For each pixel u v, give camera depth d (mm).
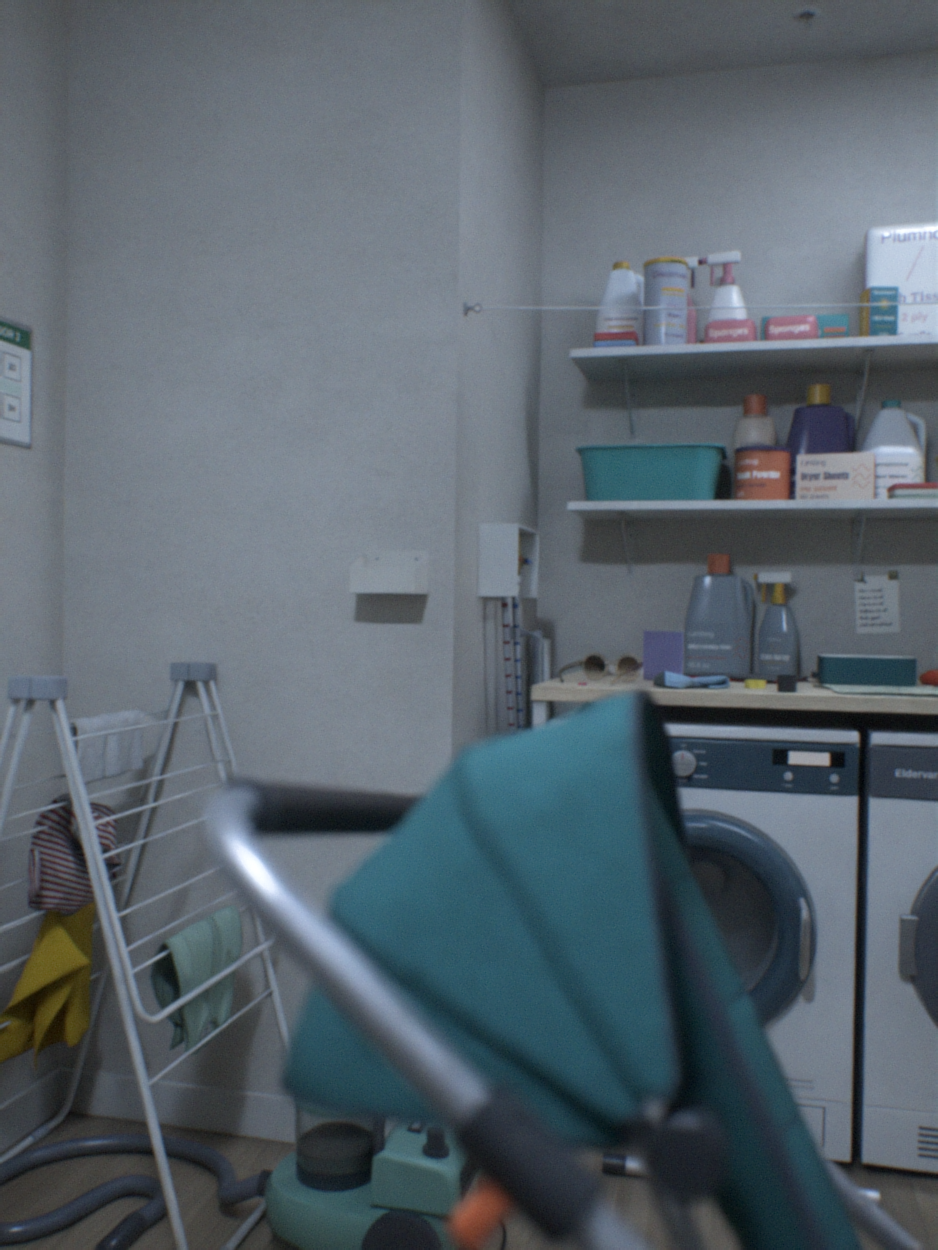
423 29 2220
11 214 2236
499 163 2526
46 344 2353
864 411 2827
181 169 2350
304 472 2291
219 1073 2351
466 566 2309
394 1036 489
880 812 2190
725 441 2917
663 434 2955
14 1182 2130
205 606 2347
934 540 2797
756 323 2895
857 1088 2325
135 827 2355
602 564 2997
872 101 2821
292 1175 1933
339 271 2268
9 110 2224
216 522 2339
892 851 2186
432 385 2224
